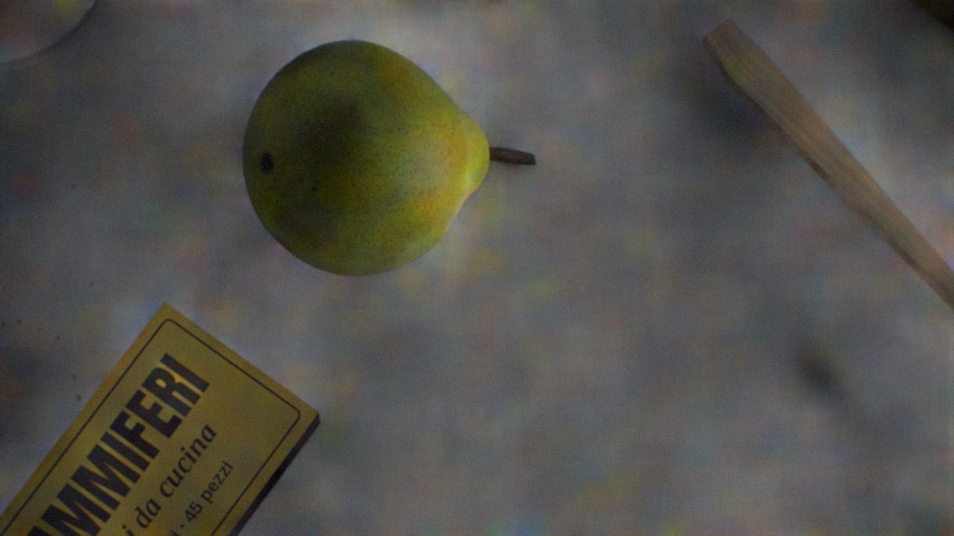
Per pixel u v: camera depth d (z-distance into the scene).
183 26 0.643
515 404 0.619
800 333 0.624
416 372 0.621
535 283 0.627
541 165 0.635
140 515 0.590
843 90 0.640
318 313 0.624
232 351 0.600
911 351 0.623
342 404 0.619
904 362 0.623
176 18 0.644
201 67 0.640
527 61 0.642
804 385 0.621
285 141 0.571
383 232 0.574
